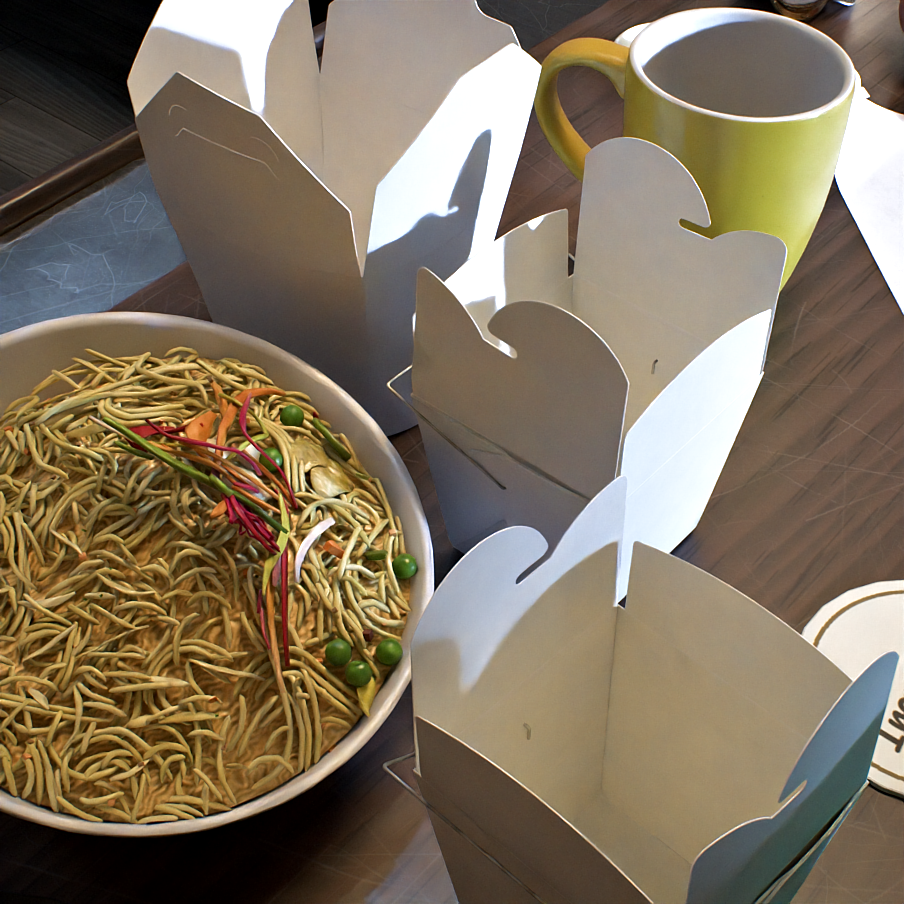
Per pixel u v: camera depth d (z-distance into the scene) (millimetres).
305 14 594
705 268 513
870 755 389
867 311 664
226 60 573
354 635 461
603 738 465
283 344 558
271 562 449
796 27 628
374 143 618
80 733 441
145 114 522
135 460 464
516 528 380
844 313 662
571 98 784
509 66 511
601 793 478
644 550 419
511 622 401
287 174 494
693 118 577
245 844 463
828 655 522
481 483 506
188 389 495
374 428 502
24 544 456
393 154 617
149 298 654
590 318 556
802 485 585
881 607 538
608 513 410
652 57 628
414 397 503
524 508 496
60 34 2964
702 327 525
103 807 437
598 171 521
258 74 589
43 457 469
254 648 452
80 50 2920
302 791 427
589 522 406
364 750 490
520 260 523
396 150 615
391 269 522
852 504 578
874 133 758
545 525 495
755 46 641
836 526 569
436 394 495
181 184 533
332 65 607
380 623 465
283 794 425
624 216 524
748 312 509
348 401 506
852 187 733
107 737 439
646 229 521
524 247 521
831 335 651
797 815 359
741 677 415
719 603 406
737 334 483
